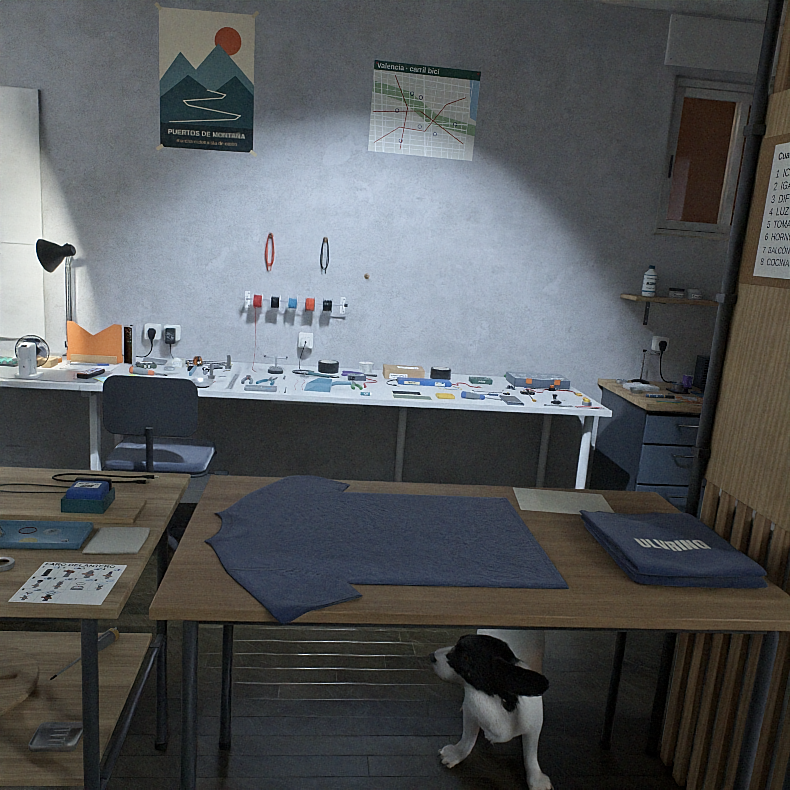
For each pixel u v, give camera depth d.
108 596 1.250
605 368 3.826
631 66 3.511
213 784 1.878
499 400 3.187
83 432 3.645
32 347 2.934
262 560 1.419
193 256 3.513
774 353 1.673
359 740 2.083
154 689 2.242
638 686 2.446
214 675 2.335
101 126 3.352
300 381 3.278
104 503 1.569
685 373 3.874
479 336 3.727
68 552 1.402
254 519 1.615
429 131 3.488
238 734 2.071
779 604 1.405
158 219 3.462
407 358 3.717
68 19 3.245
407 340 3.697
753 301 1.764
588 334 3.778
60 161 3.367
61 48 3.267
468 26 3.405
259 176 3.462
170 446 3.116
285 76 3.378
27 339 2.964
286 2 3.312
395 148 3.491
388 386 3.312
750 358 1.764
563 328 3.759
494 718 1.856
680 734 1.998
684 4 3.453
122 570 1.345
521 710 1.867
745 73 3.568
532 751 1.951
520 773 1.999
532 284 3.695
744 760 1.451
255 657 2.449
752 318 1.764
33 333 3.499
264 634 2.593
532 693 1.789
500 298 3.695
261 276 3.562
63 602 1.219
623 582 1.450
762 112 1.743
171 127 3.379
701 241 3.728
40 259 2.956
